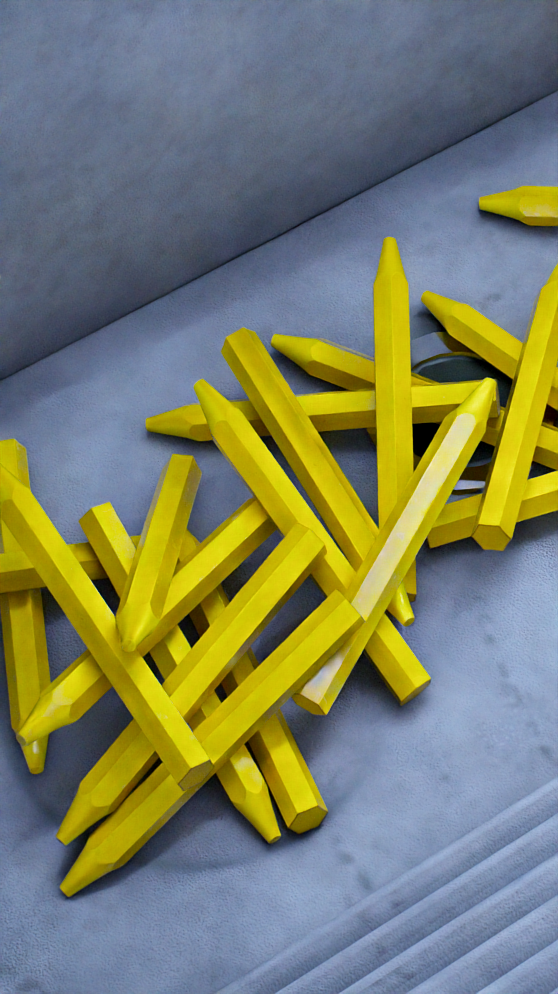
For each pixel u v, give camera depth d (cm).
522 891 75.7
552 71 100.3
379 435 88.3
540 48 98.9
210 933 80.7
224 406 86.6
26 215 88.0
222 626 83.0
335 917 79.2
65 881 81.1
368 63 93.4
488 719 85.2
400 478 87.7
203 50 87.9
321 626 82.0
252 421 90.2
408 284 95.5
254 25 88.5
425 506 85.0
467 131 99.6
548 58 99.6
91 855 80.9
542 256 96.3
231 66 89.2
